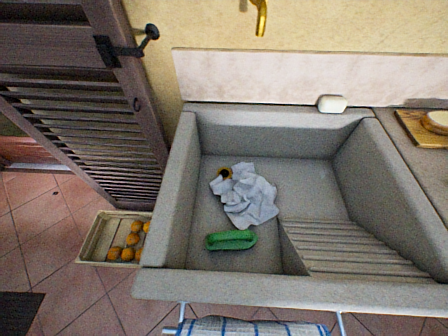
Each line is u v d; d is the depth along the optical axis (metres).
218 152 0.782
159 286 0.333
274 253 0.577
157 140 0.686
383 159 0.510
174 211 0.422
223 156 0.797
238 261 0.564
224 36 0.499
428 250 0.387
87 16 0.387
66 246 1.171
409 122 0.560
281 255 0.572
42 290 1.039
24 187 1.412
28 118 0.655
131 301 1.011
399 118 0.580
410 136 0.539
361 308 0.317
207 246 0.555
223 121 0.644
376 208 0.527
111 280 1.067
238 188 0.672
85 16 0.405
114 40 0.420
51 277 1.075
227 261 0.564
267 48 0.517
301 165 0.770
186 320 0.352
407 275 0.378
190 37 0.505
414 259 0.415
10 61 0.480
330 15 0.452
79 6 0.378
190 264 0.559
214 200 0.679
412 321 0.965
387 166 0.497
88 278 1.072
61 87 0.555
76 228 1.236
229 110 0.616
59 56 0.460
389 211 0.484
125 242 1.177
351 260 0.418
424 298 0.324
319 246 0.463
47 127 0.700
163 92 0.646
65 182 1.438
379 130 0.562
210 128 0.674
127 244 1.179
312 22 0.465
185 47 0.526
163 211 0.414
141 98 0.541
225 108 0.621
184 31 0.494
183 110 0.620
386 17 0.450
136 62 0.470
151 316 0.974
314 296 0.325
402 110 0.593
